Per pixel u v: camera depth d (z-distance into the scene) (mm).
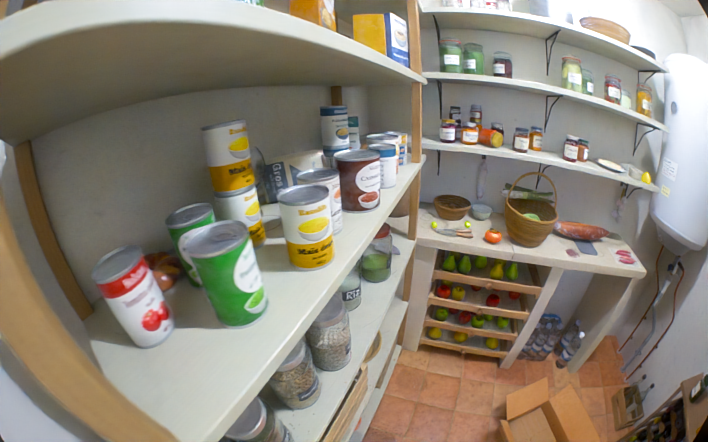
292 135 773
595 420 600
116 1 54
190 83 311
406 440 918
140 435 85
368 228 479
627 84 581
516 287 979
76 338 224
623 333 950
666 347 414
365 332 640
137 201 360
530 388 875
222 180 360
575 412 635
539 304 947
